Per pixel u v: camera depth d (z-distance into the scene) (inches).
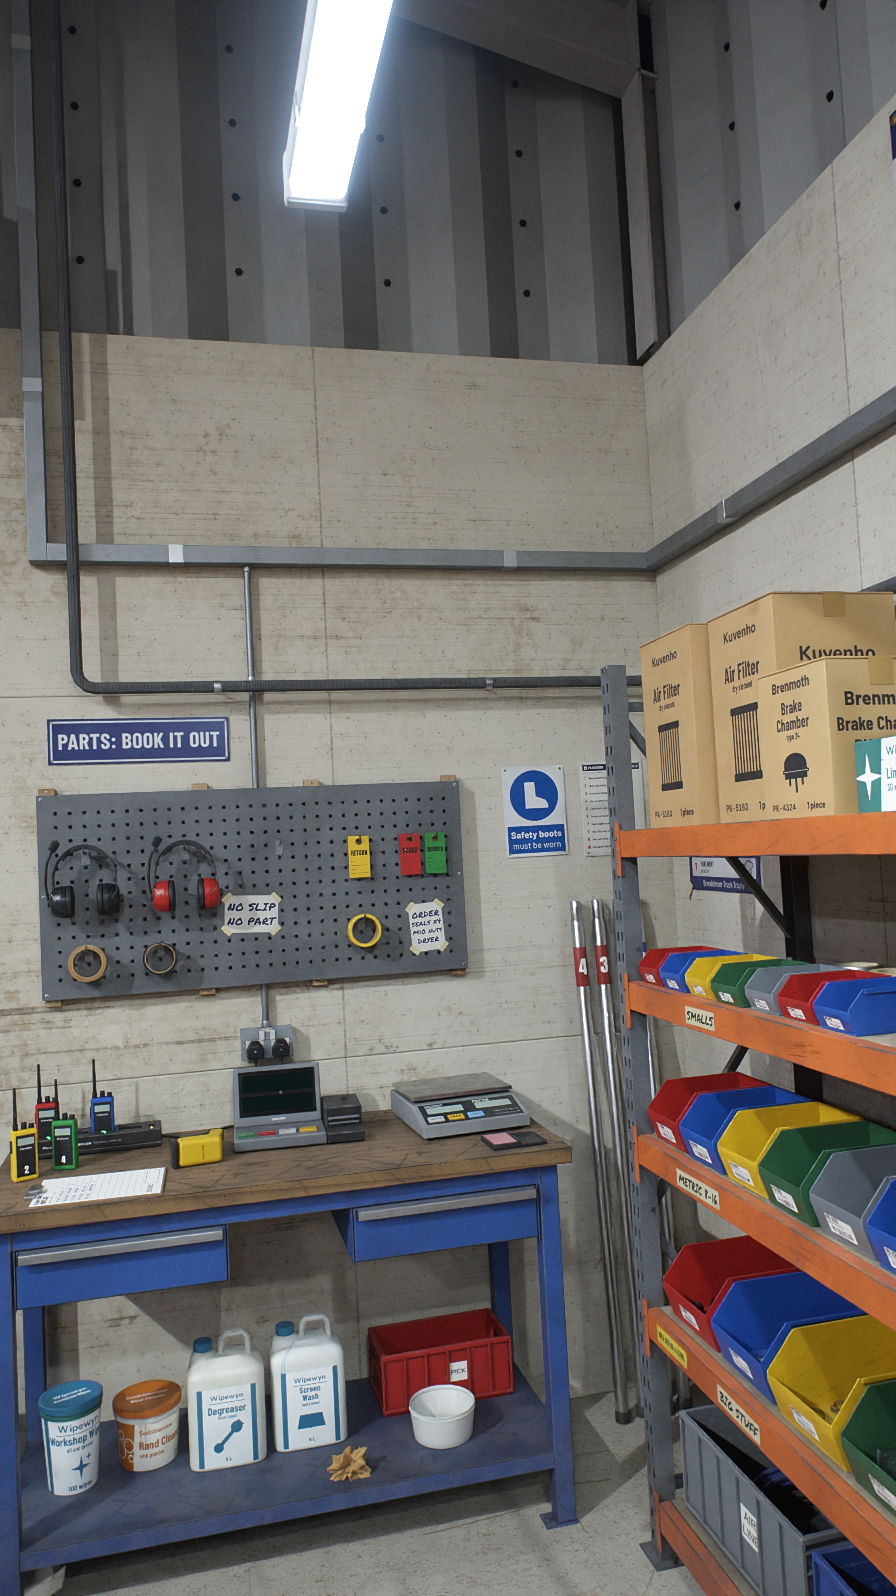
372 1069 126.92
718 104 128.77
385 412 132.34
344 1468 103.68
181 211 129.47
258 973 122.73
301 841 124.79
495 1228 106.33
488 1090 118.42
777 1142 81.81
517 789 133.02
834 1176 75.37
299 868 124.54
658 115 136.77
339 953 125.01
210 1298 121.11
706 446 124.82
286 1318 122.90
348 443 131.01
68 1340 117.42
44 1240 96.71
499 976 131.21
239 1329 109.50
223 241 133.69
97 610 122.95
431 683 127.72
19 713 120.24
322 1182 101.55
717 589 123.56
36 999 118.81
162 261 128.57
